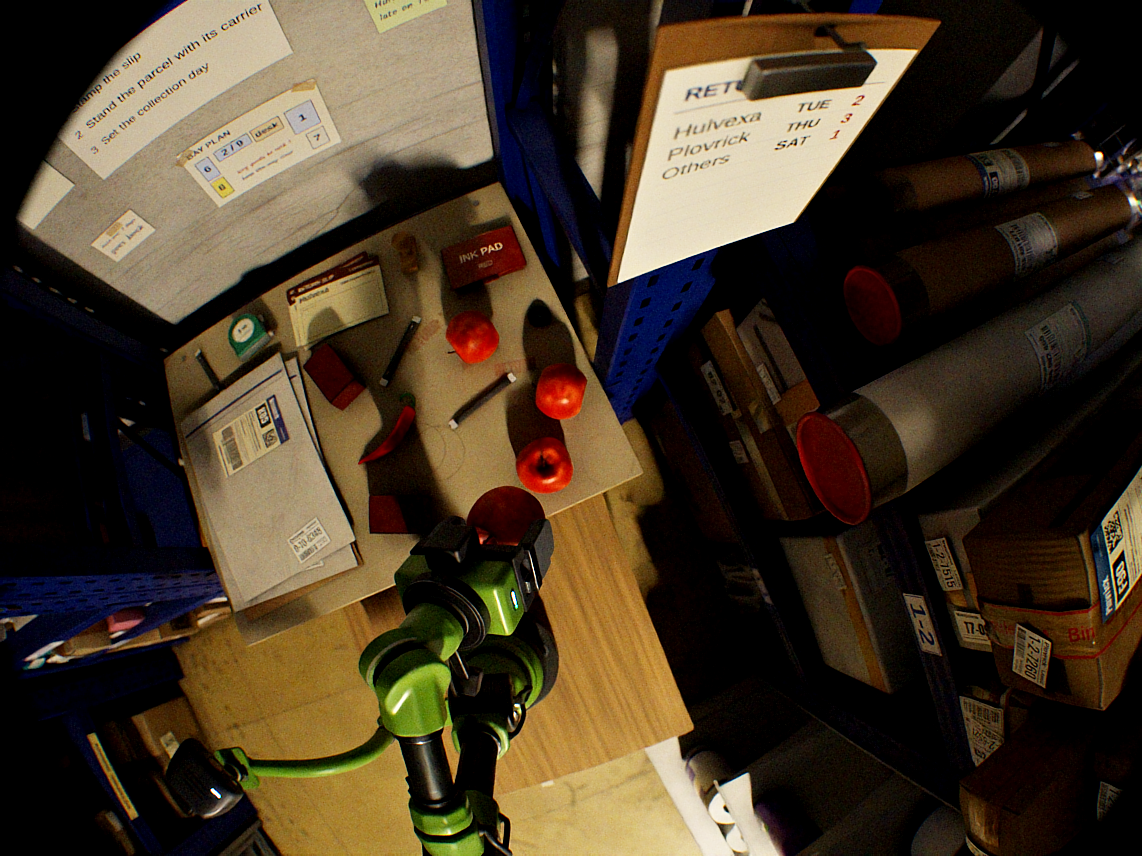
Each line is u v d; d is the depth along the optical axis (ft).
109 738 3.697
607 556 3.116
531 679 2.465
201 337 2.535
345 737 4.884
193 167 1.758
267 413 2.449
